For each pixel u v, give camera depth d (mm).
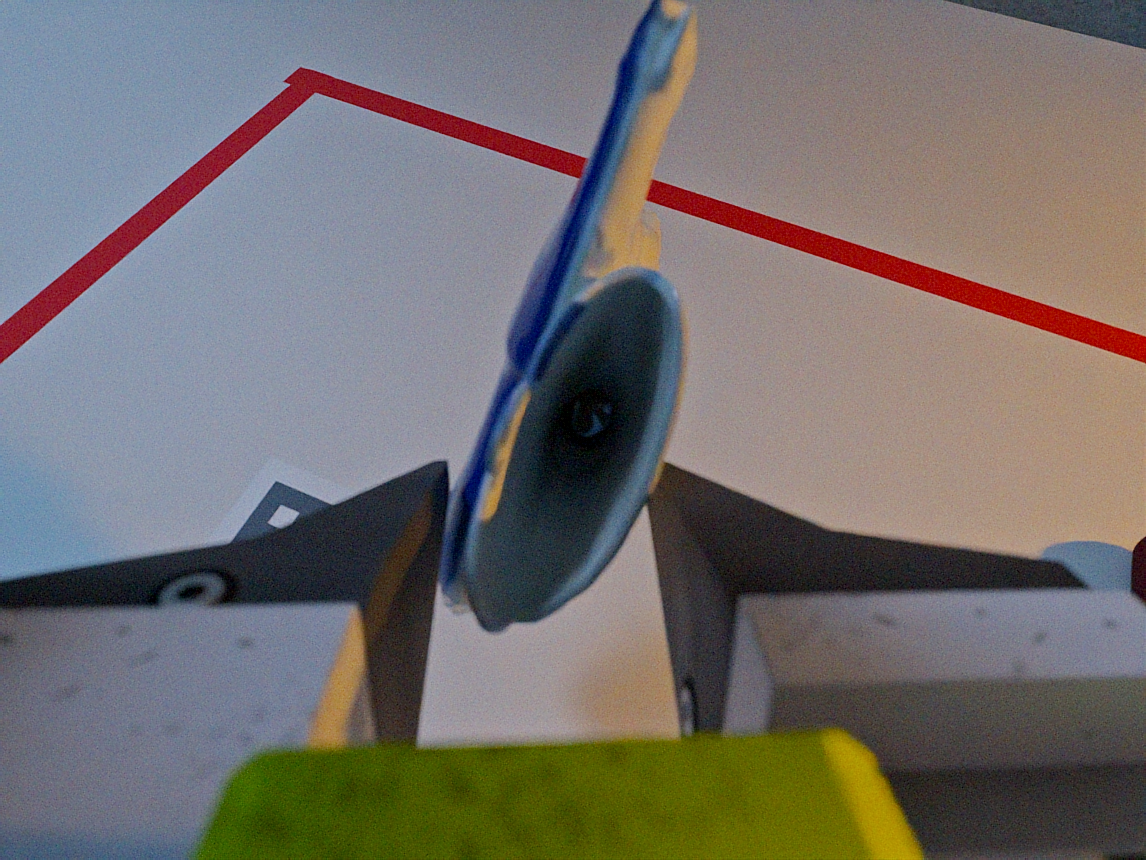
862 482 261
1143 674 59
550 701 218
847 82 394
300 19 413
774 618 64
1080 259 325
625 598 236
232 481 255
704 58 403
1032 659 60
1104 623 65
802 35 418
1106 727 61
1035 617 65
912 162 359
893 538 85
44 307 295
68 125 357
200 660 59
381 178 342
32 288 300
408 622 89
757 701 62
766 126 371
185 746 51
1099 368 292
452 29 412
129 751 51
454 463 261
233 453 261
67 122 358
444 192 338
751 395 281
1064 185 353
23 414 268
